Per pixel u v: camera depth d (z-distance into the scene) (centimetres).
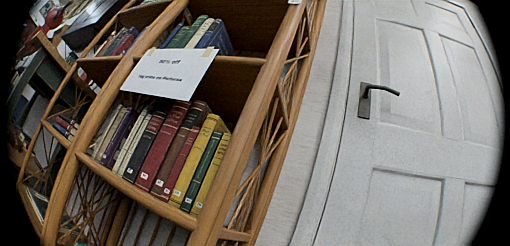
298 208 58.5
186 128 48.9
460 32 77.0
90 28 131.6
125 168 46.5
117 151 53.4
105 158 49.7
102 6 144.5
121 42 81.1
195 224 31.9
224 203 33.5
